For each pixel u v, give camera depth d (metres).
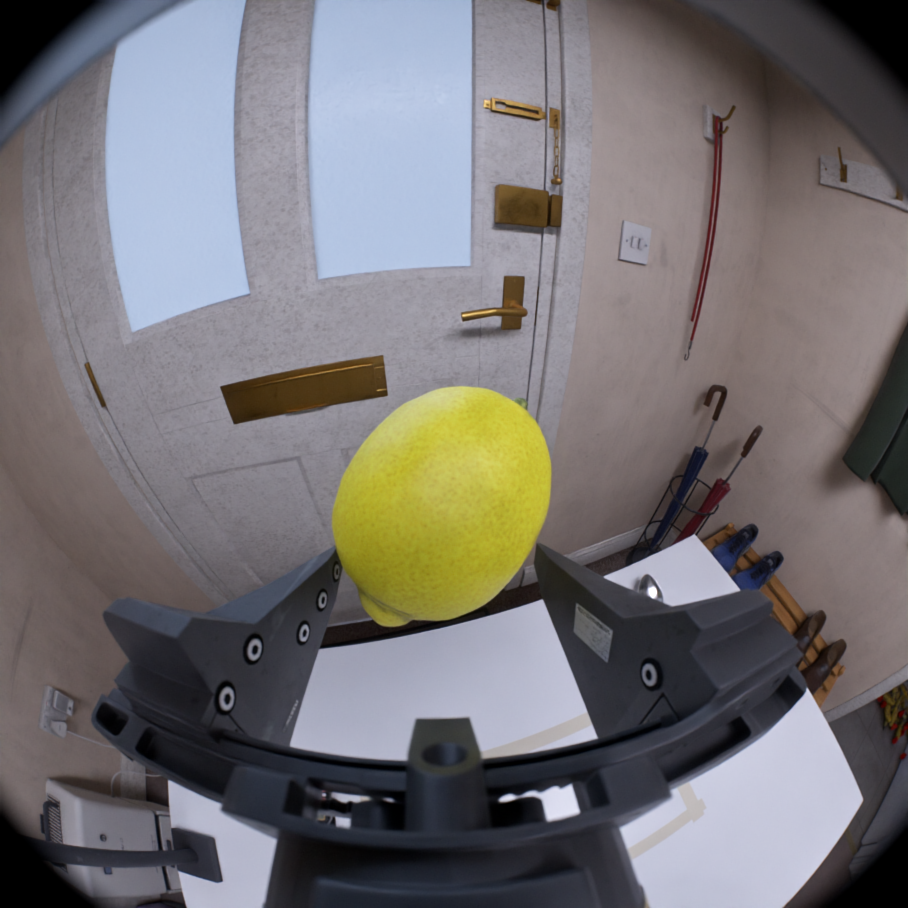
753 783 0.134
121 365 0.373
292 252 0.399
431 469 0.089
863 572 0.394
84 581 0.559
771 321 0.653
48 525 0.431
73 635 0.422
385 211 0.416
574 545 1.176
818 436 0.569
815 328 0.508
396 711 0.278
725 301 0.683
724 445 0.948
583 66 0.265
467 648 0.343
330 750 0.232
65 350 0.283
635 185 0.449
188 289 0.374
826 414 0.532
